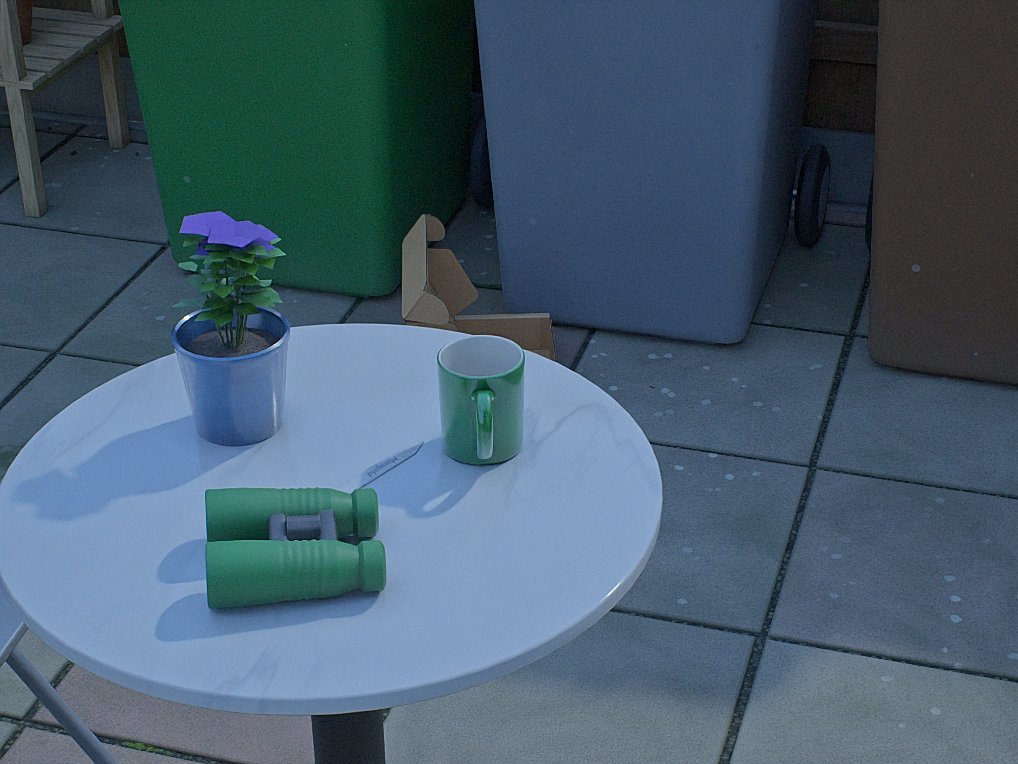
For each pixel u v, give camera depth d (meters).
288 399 1.799
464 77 3.676
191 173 3.432
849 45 3.661
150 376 1.840
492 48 3.102
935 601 2.693
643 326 3.335
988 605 2.684
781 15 2.971
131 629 1.491
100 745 2.262
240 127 3.341
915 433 3.088
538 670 2.566
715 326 3.289
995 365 3.169
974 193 2.998
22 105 3.710
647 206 3.189
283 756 2.419
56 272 3.624
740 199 3.129
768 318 3.437
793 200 3.879
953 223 3.039
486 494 1.654
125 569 1.561
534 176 3.221
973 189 2.994
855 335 3.389
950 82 2.902
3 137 4.209
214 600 1.487
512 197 3.258
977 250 3.054
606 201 3.207
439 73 3.511
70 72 4.250
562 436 1.737
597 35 3.032
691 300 3.273
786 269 3.609
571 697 2.516
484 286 3.567
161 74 3.326
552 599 1.521
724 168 3.104
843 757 2.408
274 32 3.207
